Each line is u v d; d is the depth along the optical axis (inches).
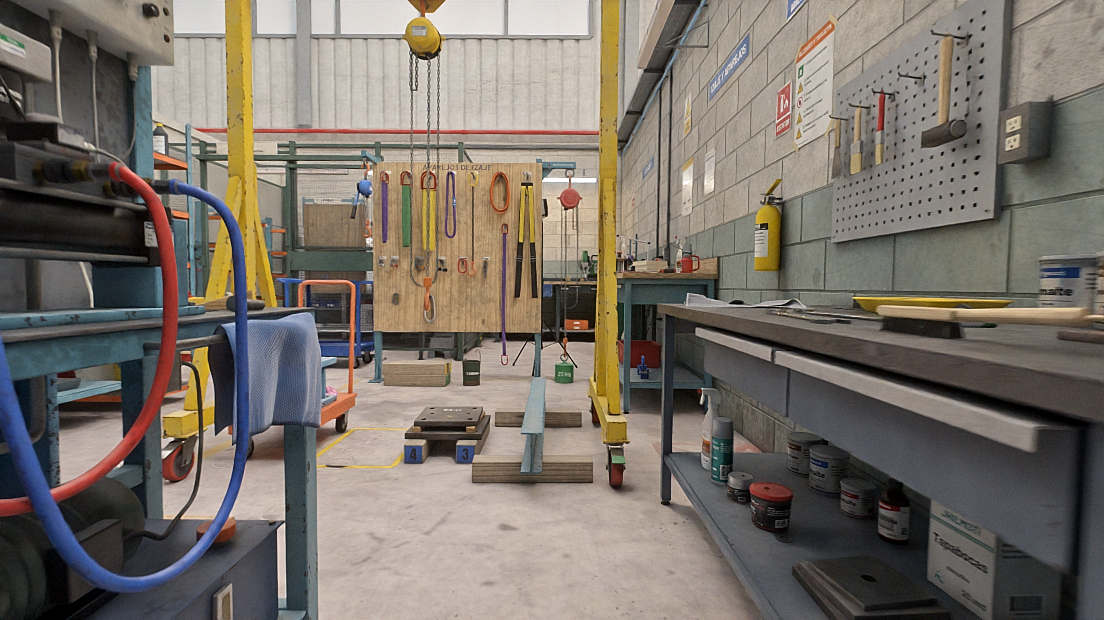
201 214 214.82
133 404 43.63
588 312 314.83
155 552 38.09
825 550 47.45
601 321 98.89
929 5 56.66
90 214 27.06
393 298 167.21
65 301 37.13
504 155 310.76
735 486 57.68
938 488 21.74
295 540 44.06
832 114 76.01
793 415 34.85
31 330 22.03
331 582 55.29
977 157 49.91
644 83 206.71
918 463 22.94
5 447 31.76
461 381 170.97
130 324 25.58
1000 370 17.73
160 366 24.28
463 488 81.12
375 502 75.64
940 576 41.56
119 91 41.57
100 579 20.86
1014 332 30.05
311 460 44.64
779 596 40.32
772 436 95.66
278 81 312.13
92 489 32.41
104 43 38.89
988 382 18.21
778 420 93.46
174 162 134.15
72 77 37.51
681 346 163.72
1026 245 44.65
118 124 41.50
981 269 49.32
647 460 94.91
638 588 54.67
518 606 51.43
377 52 310.74
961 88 51.05
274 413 36.27
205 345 31.16
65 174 23.81
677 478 67.04
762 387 40.03
